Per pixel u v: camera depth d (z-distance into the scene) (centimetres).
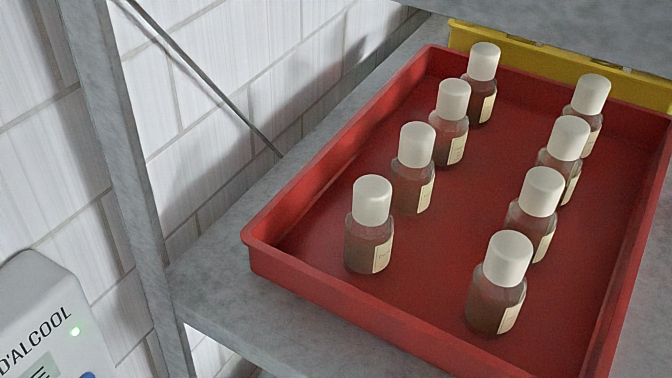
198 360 74.3
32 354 40.2
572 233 60.0
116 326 56.7
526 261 44.6
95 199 48.0
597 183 65.7
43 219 43.9
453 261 56.9
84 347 44.7
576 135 55.8
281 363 49.1
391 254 57.3
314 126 78.1
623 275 51.1
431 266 56.4
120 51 44.3
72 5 34.9
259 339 50.5
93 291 51.8
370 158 67.7
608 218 61.7
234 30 55.4
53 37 38.9
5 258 42.2
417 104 75.8
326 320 52.1
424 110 74.9
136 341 60.6
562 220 61.3
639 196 64.2
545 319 52.3
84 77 38.7
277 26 61.5
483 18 22.5
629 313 53.6
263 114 65.7
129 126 44.7
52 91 40.3
